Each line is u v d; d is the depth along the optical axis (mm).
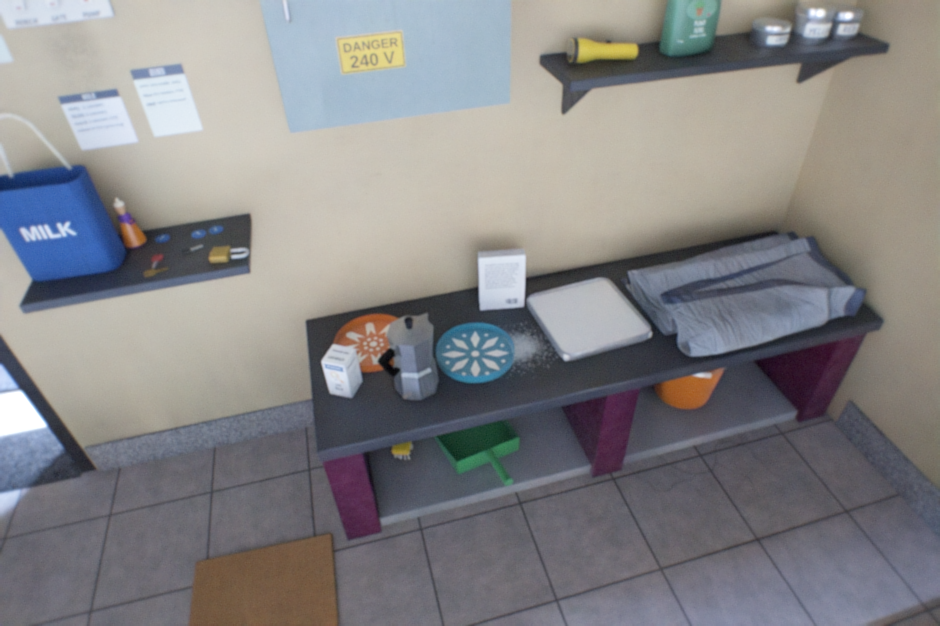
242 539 1710
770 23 1428
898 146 1549
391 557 1657
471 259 1782
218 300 1641
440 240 1711
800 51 1422
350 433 1427
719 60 1383
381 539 1699
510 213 1717
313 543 1679
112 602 1577
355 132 1451
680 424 1930
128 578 1627
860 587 1544
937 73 1408
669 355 1593
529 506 1765
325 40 1140
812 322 1596
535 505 1767
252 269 1609
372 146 1485
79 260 1293
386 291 1773
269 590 1578
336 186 1525
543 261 1860
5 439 2009
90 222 1250
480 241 1750
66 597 1589
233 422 1921
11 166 1290
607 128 1627
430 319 1737
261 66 1303
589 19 1428
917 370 1624
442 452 1877
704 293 1645
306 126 1233
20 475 1894
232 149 1398
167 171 1389
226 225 1462
